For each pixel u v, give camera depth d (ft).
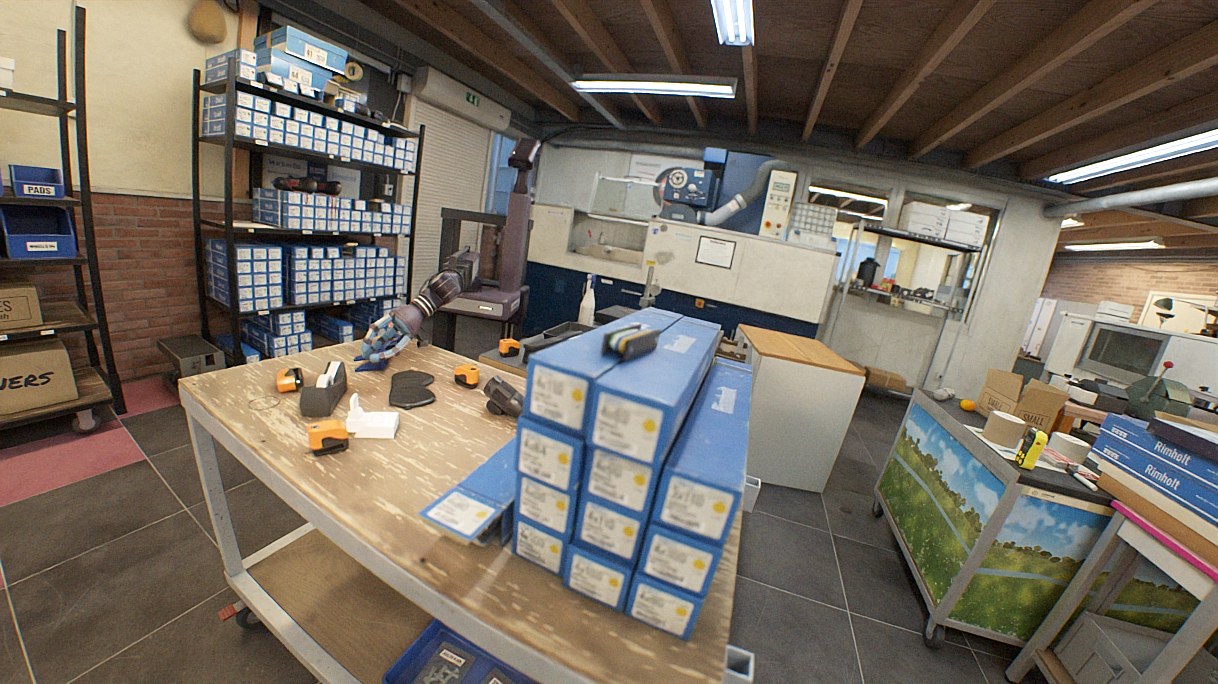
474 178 14.448
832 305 14.062
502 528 1.609
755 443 6.884
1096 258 16.270
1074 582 2.972
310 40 5.939
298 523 4.093
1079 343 8.607
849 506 6.520
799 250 9.606
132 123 5.310
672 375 1.455
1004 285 11.902
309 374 2.814
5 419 3.375
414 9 7.802
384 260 8.943
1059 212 10.275
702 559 1.256
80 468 3.724
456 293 3.146
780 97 11.132
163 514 3.579
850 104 10.346
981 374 12.637
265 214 6.805
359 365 3.178
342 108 6.921
